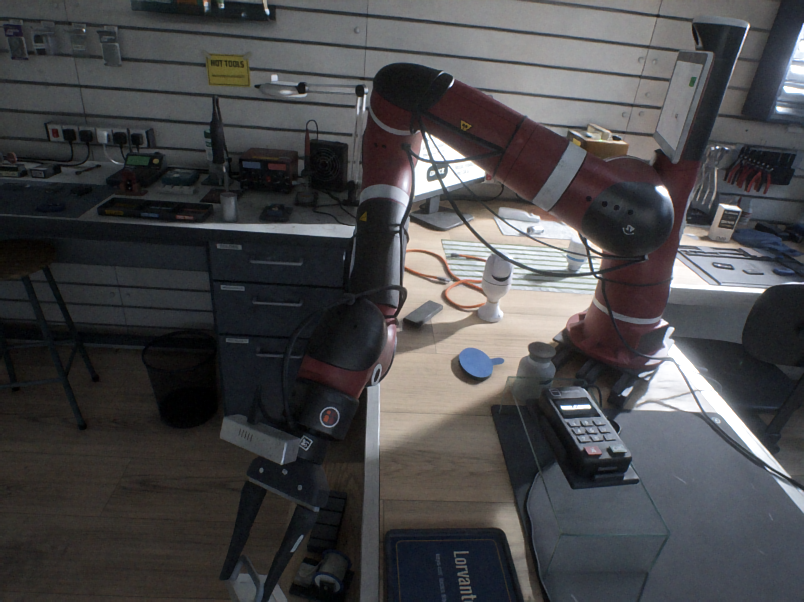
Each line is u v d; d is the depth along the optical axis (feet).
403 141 2.718
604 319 3.272
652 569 2.092
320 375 1.985
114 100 5.798
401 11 5.499
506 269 3.599
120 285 6.989
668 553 2.167
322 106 5.945
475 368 3.216
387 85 2.486
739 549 2.211
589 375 3.126
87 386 6.652
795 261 5.555
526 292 4.303
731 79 5.983
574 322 3.545
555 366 3.218
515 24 5.609
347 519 3.221
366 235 2.712
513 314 3.944
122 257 6.489
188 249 6.479
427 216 5.642
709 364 5.487
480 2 5.489
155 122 5.939
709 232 6.094
